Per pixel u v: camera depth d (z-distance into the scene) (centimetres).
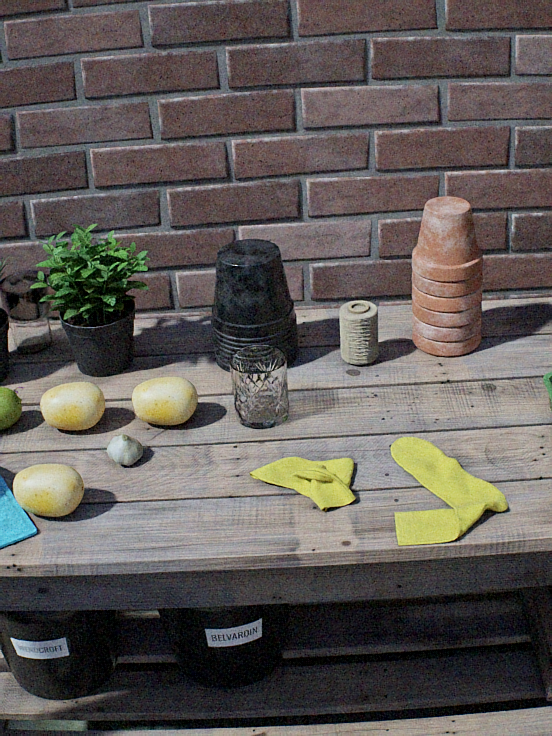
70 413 158.8
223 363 174.0
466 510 138.4
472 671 183.0
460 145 175.7
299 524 141.5
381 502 144.1
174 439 159.5
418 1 164.0
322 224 183.0
